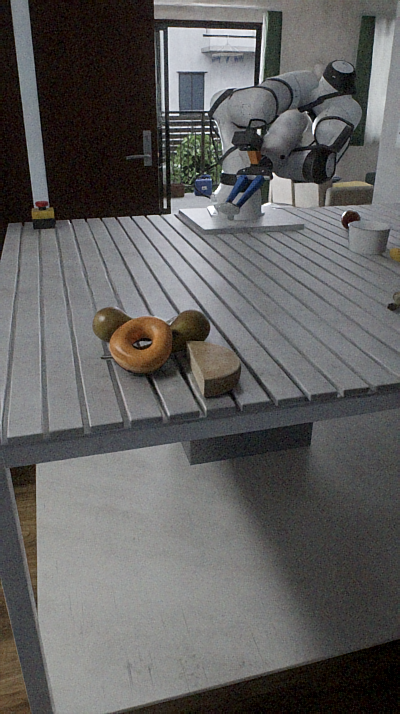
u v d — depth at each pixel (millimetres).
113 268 1327
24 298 1133
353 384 800
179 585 1304
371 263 1372
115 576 1328
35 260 1392
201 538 1444
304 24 5782
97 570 1345
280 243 1552
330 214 1930
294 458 1763
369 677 1329
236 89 1625
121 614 1230
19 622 824
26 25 2510
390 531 1466
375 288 1195
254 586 1302
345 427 1926
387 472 1696
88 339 945
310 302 1114
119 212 2969
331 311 1068
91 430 704
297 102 1719
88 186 2871
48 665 1116
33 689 895
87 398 762
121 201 2947
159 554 1393
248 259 1405
